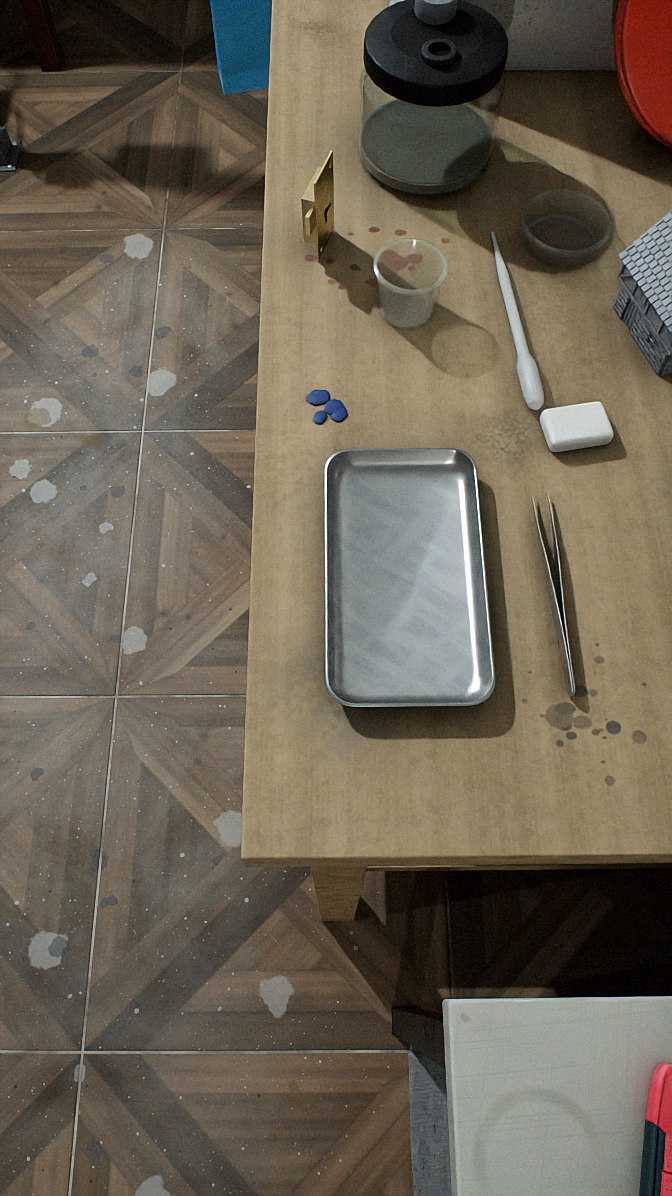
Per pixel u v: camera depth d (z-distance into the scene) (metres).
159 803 1.244
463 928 1.173
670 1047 0.402
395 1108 1.085
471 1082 0.396
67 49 1.940
